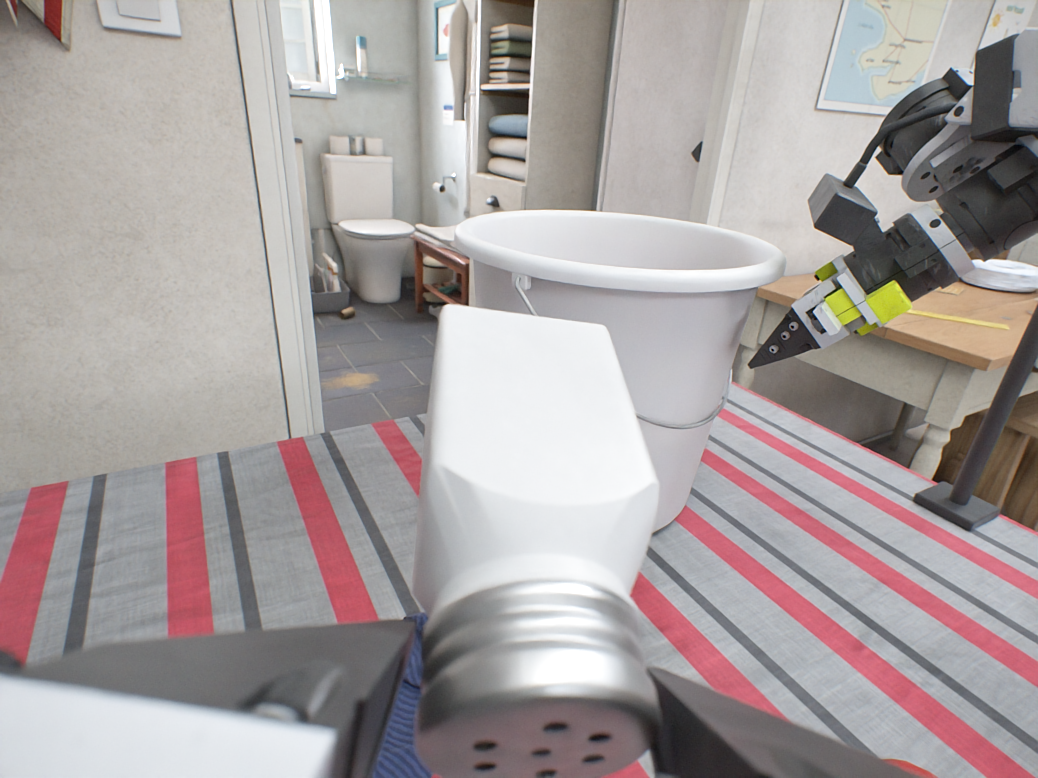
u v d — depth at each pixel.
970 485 0.633
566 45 2.069
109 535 0.533
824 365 1.381
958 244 0.402
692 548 0.566
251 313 0.955
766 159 1.401
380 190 3.699
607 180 1.736
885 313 0.399
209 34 0.789
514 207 2.275
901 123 0.420
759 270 0.440
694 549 0.564
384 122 3.724
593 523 0.103
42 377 0.849
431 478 0.105
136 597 0.470
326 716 0.057
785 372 1.809
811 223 1.582
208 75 0.806
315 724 0.055
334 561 0.519
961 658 0.467
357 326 3.183
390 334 3.102
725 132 1.304
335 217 3.632
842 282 0.405
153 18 0.746
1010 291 1.576
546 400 0.124
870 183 1.641
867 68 1.443
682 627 0.475
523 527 0.100
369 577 0.504
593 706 0.083
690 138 1.439
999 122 0.368
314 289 3.636
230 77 0.819
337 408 2.302
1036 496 1.822
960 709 0.425
